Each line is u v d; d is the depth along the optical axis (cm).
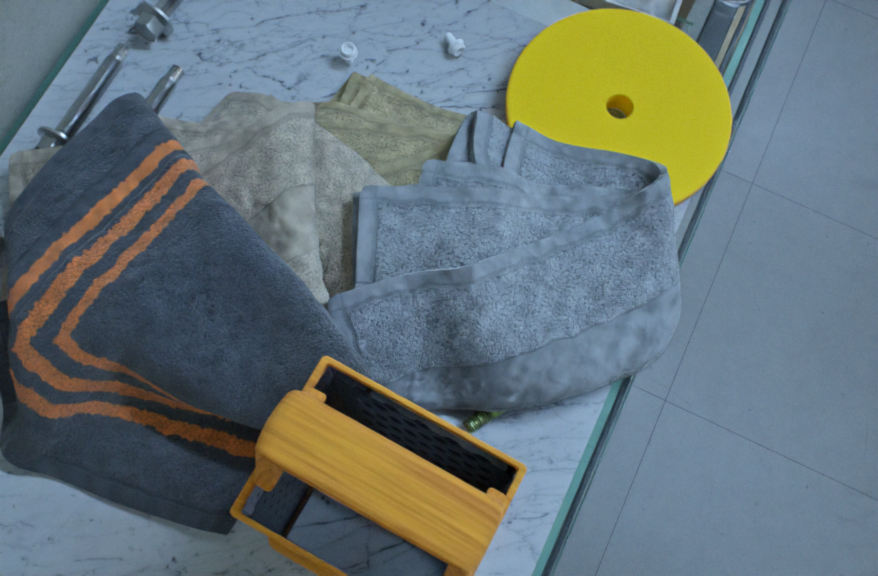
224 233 48.0
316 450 30.0
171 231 48.8
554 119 58.3
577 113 58.5
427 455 49.0
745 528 147.2
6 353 51.8
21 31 56.8
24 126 58.6
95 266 48.9
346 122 56.7
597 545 145.3
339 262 51.8
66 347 47.9
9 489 51.8
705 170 57.7
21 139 58.3
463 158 53.5
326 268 52.1
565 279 51.4
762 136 168.7
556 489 53.3
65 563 50.8
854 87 172.8
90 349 47.5
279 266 48.1
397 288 50.2
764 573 145.2
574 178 54.9
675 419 152.0
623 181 54.3
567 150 55.6
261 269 47.8
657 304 52.0
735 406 153.2
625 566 144.5
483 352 50.1
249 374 47.5
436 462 50.7
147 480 51.6
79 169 51.6
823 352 156.7
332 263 52.0
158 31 59.2
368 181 53.7
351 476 29.8
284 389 46.6
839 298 159.9
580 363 51.1
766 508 148.3
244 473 51.7
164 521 51.7
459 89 60.9
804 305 159.2
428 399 52.6
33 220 51.0
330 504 52.4
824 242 162.9
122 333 47.3
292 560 50.9
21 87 59.2
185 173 50.2
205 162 53.5
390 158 56.0
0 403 53.2
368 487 29.7
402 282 50.2
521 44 62.1
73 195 51.0
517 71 59.2
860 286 160.7
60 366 48.0
